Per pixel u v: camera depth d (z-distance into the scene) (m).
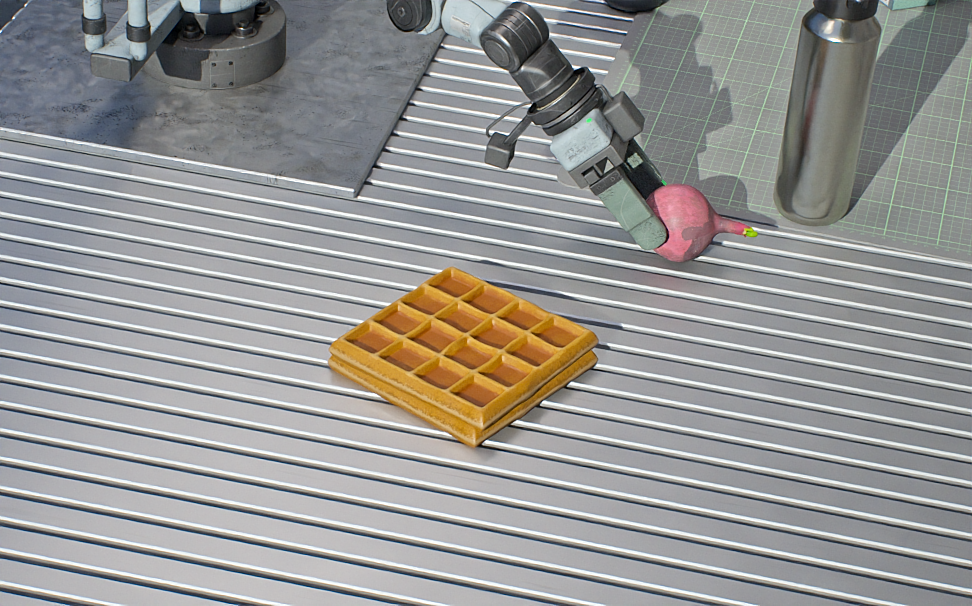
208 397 1.795
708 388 1.861
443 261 1.995
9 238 1.983
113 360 1.830
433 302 1.889
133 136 2.123
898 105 2.308
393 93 2.235
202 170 2.094
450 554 1.650
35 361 1.830
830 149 2.036
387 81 2.256
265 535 1.654
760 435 1.804
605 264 2.019
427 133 2.193
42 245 1.979
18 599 1.577
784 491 1.744
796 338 1.936
